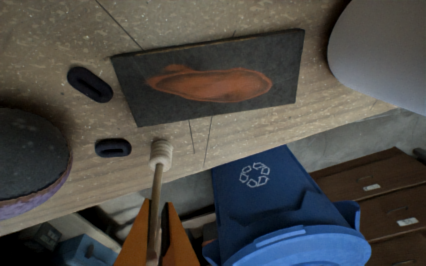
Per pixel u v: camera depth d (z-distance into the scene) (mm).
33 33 132
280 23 145
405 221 1096
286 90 164
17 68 143
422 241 1012
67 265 1002
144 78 145
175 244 100
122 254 85
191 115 167
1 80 146
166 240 105
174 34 142
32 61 141
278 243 613
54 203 224
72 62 144
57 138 141
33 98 156
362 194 1272
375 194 1249
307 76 172
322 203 747
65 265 999
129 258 85
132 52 142
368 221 1147
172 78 147
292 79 159
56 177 137
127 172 210
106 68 149
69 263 994
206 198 1569
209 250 889
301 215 675
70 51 140
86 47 140
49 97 157
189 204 1587
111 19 132
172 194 1496
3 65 141
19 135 121
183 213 1646
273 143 210
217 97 160
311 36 153
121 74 141
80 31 134
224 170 1041
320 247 613
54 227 1028
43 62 142
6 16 126
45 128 137
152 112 161
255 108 170
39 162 125
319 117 198
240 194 852
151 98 154
